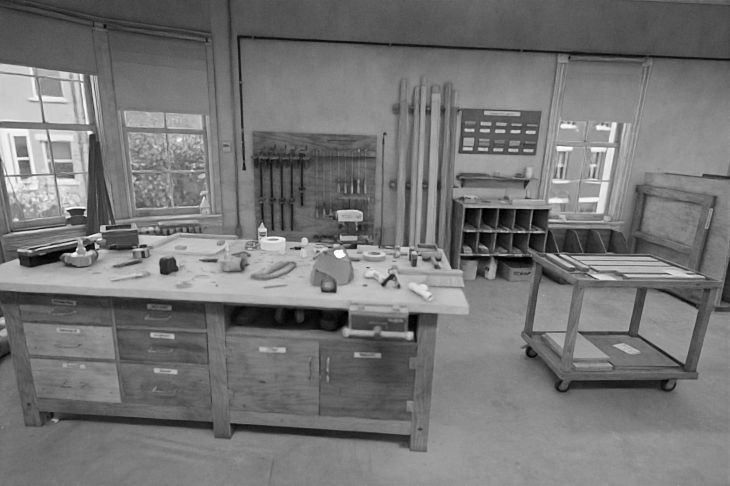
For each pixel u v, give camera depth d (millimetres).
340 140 4753
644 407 2606
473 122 4794
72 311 2077
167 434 2237
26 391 2210
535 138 4899
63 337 2117
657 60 4780
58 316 2088
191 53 4332
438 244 4941
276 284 2045
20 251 2174
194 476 1971
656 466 2130
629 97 4825
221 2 4342
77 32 3792
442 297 1947
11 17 3419
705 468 2130
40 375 2181
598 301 4344
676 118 4964
